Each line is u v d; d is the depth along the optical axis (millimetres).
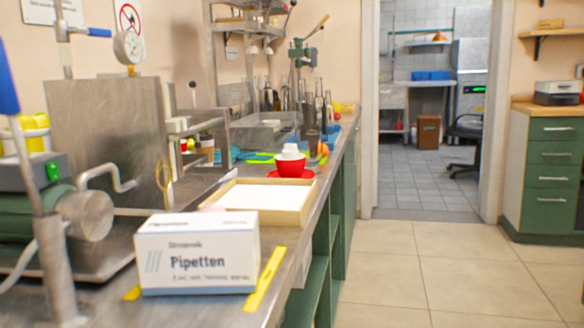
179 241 572
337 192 2022
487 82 2995
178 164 900
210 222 607
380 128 6125
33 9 1003
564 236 2649
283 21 3043
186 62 1812
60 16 783
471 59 5476
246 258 576
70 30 785
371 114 3066
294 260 696
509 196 2834
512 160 2780
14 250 684
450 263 2490
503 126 2861
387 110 6562
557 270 2358
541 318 1936
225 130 1108
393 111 6545
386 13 6234
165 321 533
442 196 3703
